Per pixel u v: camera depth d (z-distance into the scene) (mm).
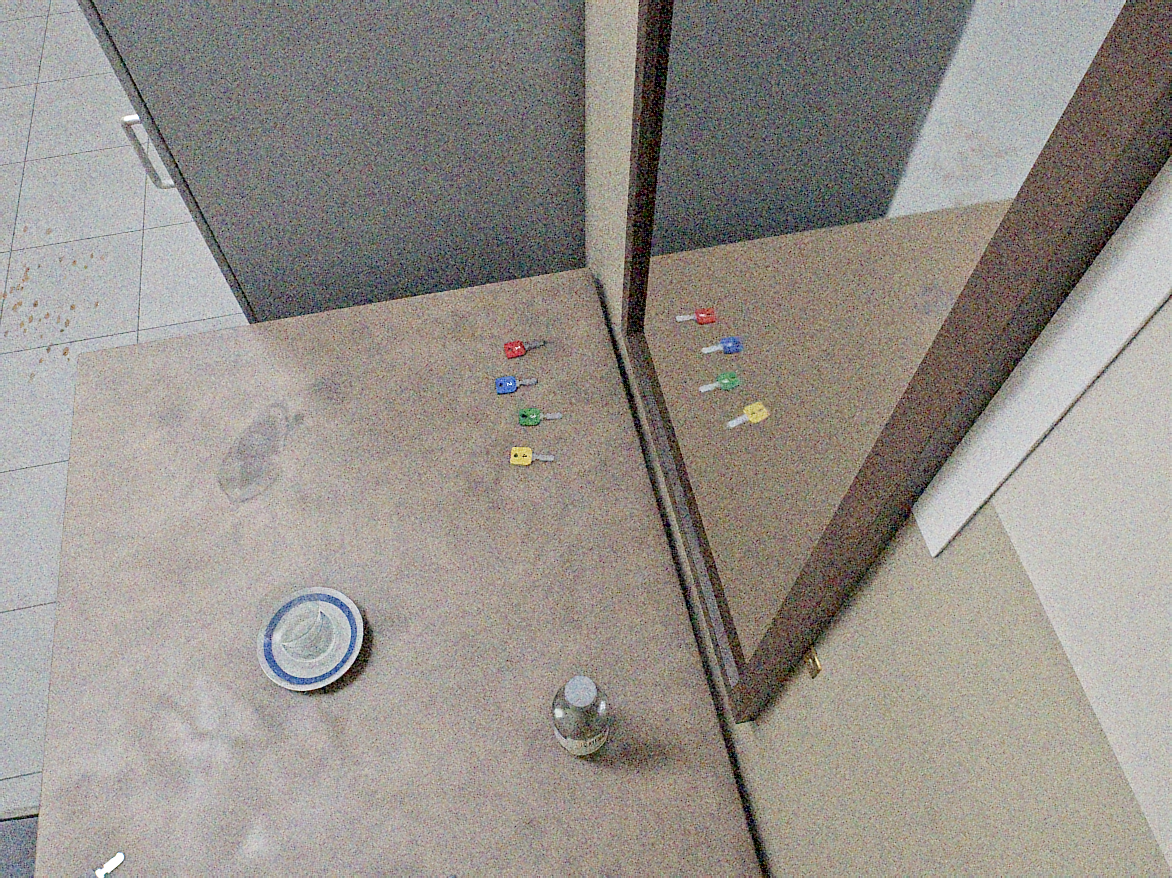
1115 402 261
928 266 337
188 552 988
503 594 961
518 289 1173
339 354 1123
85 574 976
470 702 903
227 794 860
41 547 1795
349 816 850
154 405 1087
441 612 952
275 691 910
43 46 2603
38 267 2171
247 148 1012
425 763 874
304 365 1115
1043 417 293
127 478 1036
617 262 1040
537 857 831
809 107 416
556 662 923
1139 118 209
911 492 385
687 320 726
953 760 410
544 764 873
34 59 2573
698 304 682
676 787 861
